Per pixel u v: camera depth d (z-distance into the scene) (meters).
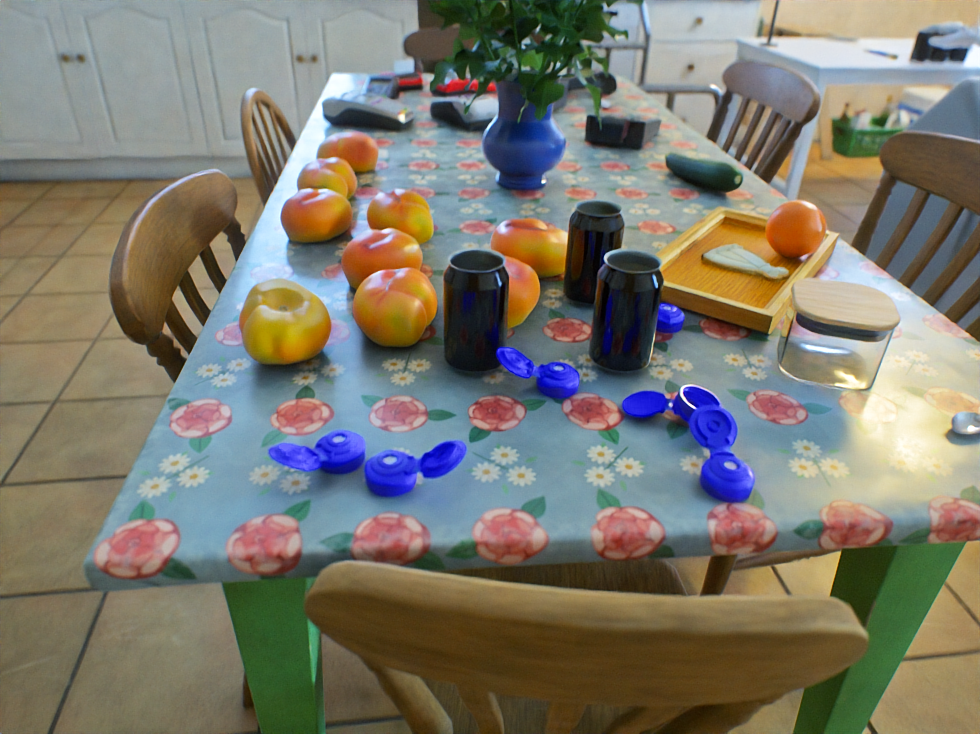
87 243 2.887
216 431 0.640
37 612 1.369
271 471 0.595
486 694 0.550
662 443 0.639
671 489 0.587
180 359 0.828
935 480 0.605
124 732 1.174
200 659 1.291
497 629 0.438
